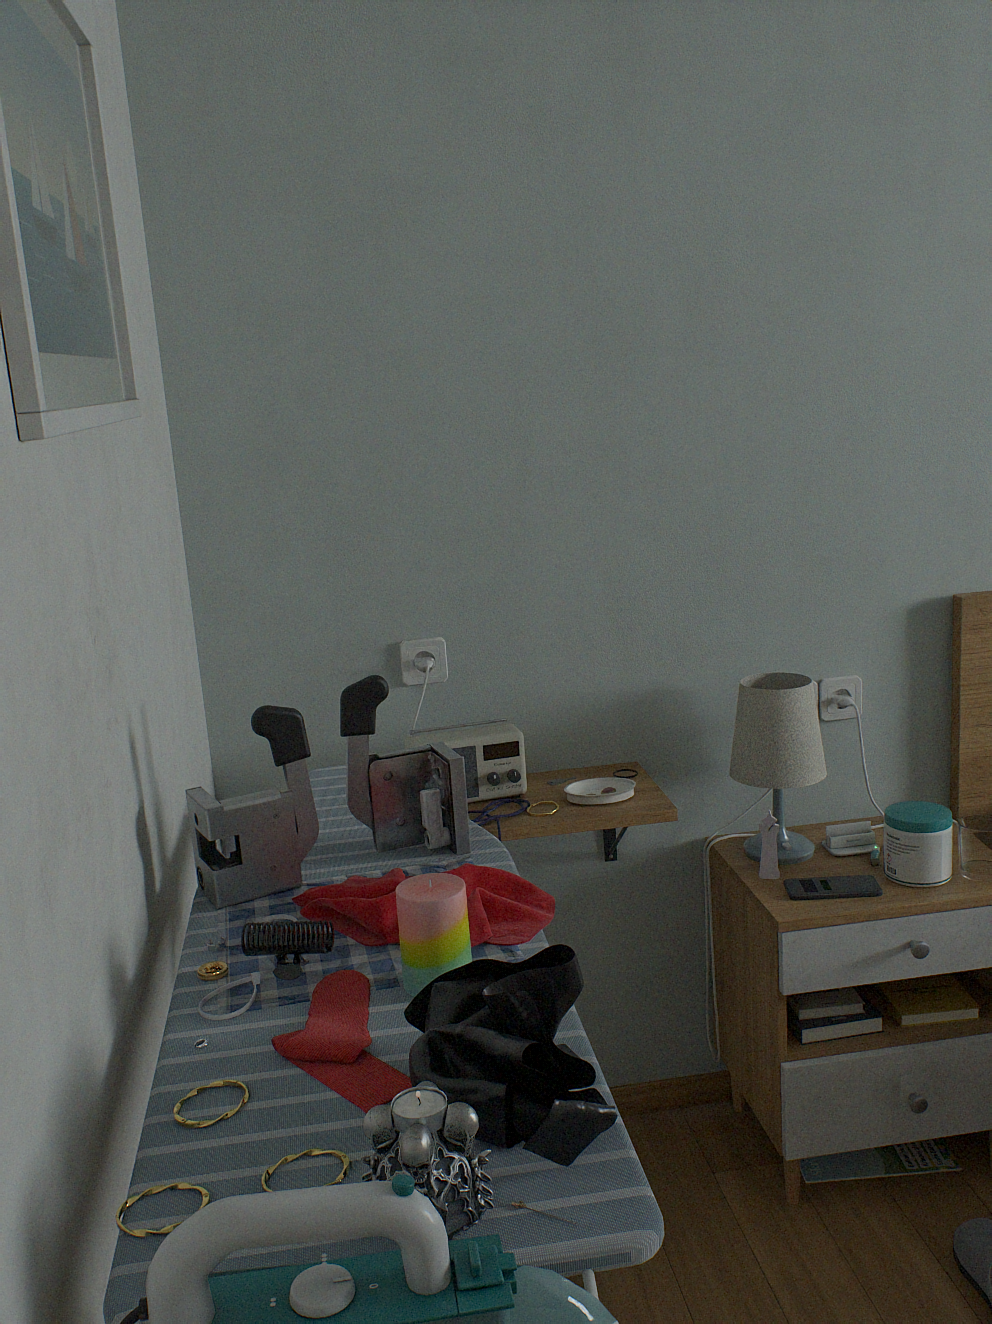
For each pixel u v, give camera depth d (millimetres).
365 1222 714
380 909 1317
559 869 2389
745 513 2289
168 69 1999
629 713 2341
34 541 1060
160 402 2034
